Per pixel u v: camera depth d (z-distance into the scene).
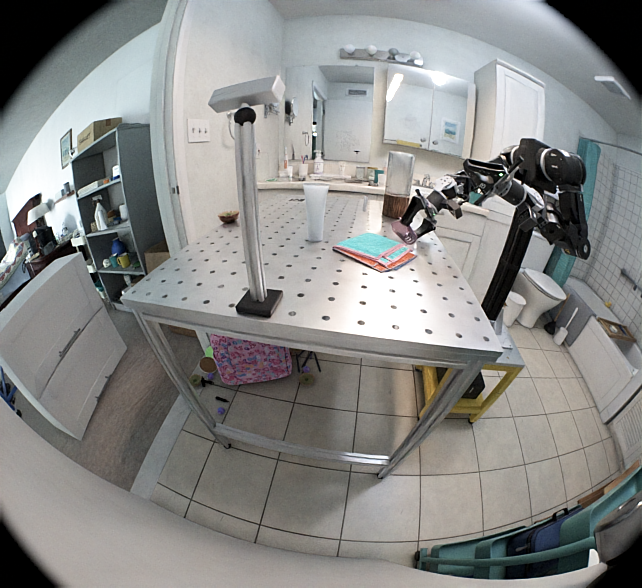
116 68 0.533
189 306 0.371
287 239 0.625
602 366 0.924
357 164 1.628
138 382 1.102
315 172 1.591
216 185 0.987
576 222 0.349
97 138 0.747
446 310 0.387
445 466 0.840
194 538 0.316
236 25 0.488
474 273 1.592
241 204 0.273
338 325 0.347
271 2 0.513
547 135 0.996
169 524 0.347
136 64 0.579
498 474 0.757
